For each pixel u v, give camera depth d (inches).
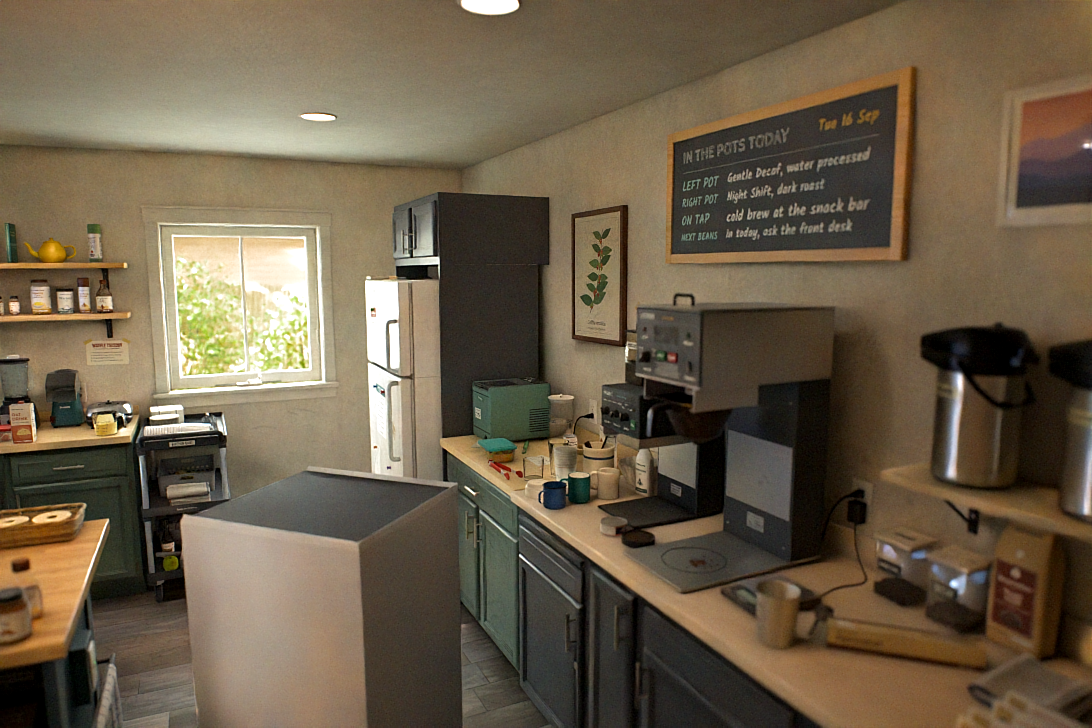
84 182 153.74
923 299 70.90
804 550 79.02
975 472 59.00
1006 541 60.91
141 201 159.08
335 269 179.87
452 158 171.81
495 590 120.56
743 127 91.72
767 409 80.05
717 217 97.46
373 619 74.03
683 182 103.76
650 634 74.56
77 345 156.81
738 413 84.50
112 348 159.90
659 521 91.46
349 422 186.02
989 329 58.03
